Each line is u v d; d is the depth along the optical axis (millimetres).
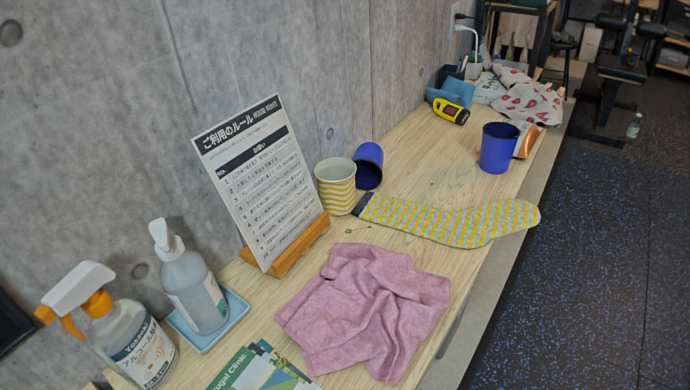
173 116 466
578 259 1446
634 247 1464
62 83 340
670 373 1000
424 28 996
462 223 680
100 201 418
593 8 3384
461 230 665
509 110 1050
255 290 595
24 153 329
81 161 384
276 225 604
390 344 497
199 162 526
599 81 3018
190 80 469
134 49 393
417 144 944
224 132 508
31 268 366
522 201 719
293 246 612
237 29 502
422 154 903
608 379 1034
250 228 560
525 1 1182
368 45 793
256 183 563
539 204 1745
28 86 312
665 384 975
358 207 734
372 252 589
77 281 342
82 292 348
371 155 771
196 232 565
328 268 583
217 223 596
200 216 561
